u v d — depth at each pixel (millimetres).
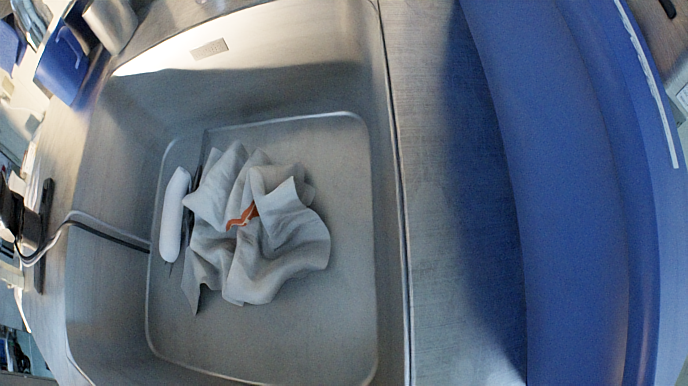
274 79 346
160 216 412
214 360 333
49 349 162
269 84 354
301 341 329
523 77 127
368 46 266
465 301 143
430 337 140
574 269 84
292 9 250
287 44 293
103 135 283
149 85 317
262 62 316
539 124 116
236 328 344
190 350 340
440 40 199
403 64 195
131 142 352
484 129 172
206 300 360
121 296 307
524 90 128
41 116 402
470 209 158
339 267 351
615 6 50
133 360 277
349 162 391
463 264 149
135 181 364
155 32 270
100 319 249
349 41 287
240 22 257
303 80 351
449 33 200
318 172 393
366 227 361
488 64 173
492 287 142
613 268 52
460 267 149
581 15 58
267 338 335
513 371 123
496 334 133
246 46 289
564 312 89
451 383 130
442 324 141
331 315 335
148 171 401
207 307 357
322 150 402
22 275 213
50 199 239
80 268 223
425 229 159
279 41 288
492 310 138
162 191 427
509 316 134
